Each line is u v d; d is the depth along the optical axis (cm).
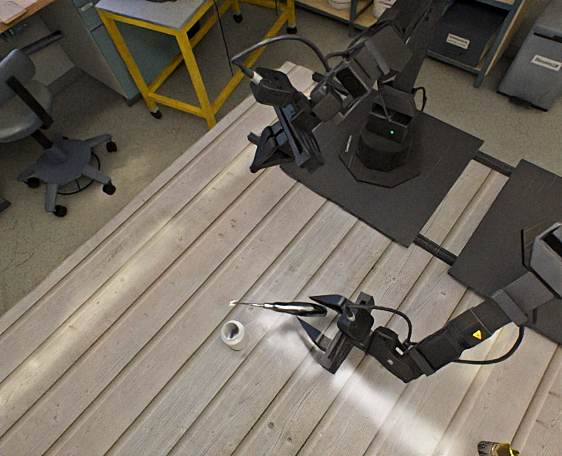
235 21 269.5
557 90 191.8
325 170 94.2
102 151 219.3
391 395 70.7
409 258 83.7
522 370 70.8
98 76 230.3
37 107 151.9
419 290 80.0
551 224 80.9
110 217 196.0
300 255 86.4
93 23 183.1
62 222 197.2
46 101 163.1
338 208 91.5
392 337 60.2
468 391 69.9
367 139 87.5
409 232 83.9
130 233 93.3
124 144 220.4
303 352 76.0
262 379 74.1
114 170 211.4
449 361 51.9
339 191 90.8
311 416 70.2
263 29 262.0
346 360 74.5
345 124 101.0
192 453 69.0
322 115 50.6
